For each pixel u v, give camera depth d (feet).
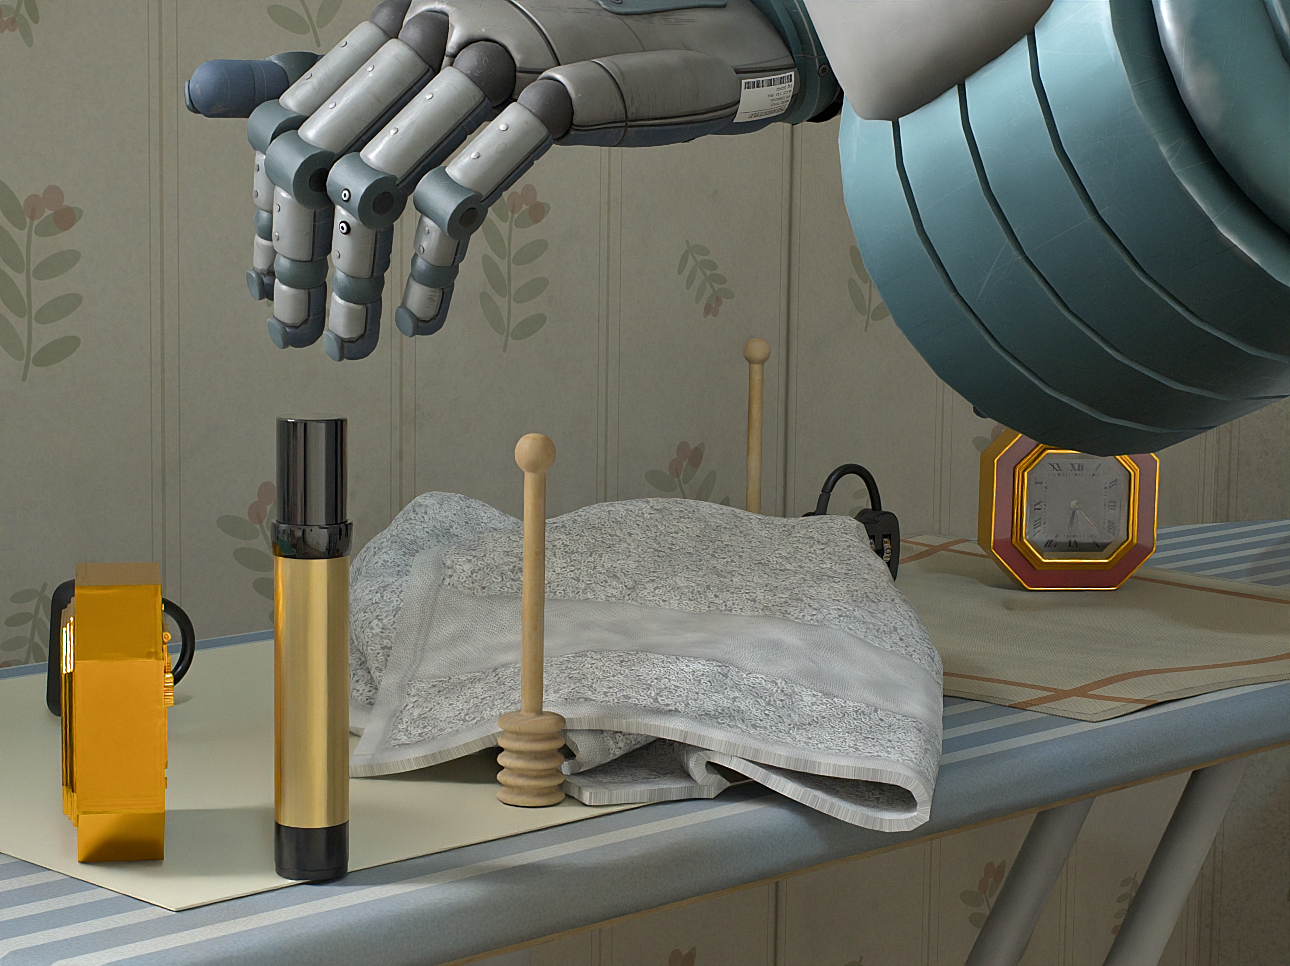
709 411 4.702
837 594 3.085
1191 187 1.400
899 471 5.077
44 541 3.788
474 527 3.366
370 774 2.836
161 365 3.898
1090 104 1.423
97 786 2.436
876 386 5.007
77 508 3.821
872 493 4.103
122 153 3.818
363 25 2.437
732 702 2.822
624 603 3.046
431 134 2.327
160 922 2.332
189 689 3.287
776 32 2.493
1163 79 1.408
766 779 2.743
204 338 3.946
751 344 4.087
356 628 3.085
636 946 4.699
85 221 3.786
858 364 4.966
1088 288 1.487
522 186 4.350
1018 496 4.074
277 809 2.456
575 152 4.424
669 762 2.872
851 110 1.618
